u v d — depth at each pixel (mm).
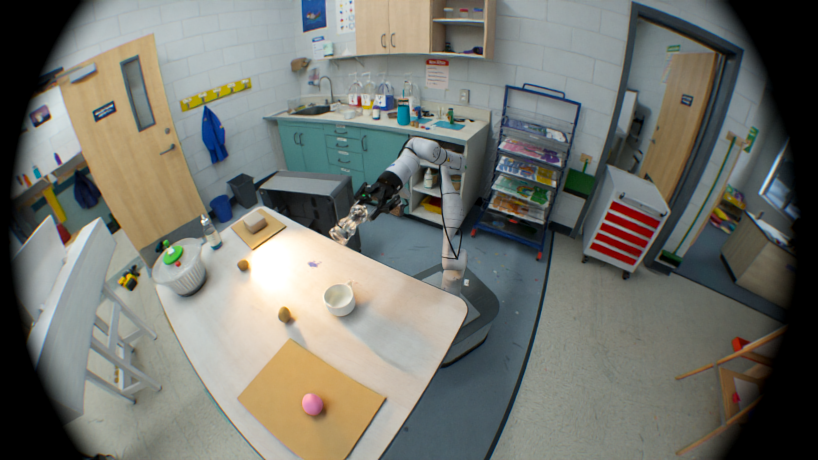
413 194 2113
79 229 1735
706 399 653
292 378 572
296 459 403
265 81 2355
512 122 1626
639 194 1359
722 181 938
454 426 988
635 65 2693
